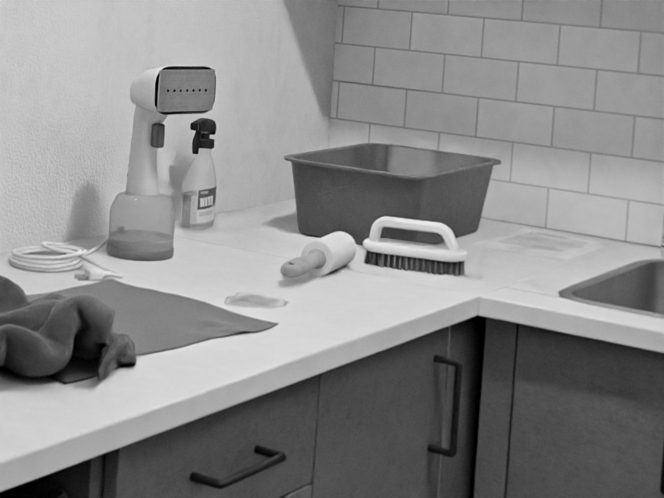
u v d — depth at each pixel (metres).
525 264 2.476
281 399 1.841
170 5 2.615
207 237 2.533
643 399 2.113
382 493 2.074
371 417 2.033
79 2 2.418
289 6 2.927
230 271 2.278
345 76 3.061
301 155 2.646
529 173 2.841
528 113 2.843
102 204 2.502
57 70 2.386
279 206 2.885
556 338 2.184
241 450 1.776
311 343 1.889
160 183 2.629
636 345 2.093
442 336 2.191
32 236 2.366
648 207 2.716
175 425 1.620
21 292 1.772
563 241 2.705
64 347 1.639
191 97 2.292
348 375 1.973
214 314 2.002
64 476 1.599
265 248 2.471
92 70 2.456
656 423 2.102
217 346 1.846
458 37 2.924
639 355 2.116
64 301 1.668
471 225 2.704
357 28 3.046
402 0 2.991
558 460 2.180
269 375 1.767
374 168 2.863
